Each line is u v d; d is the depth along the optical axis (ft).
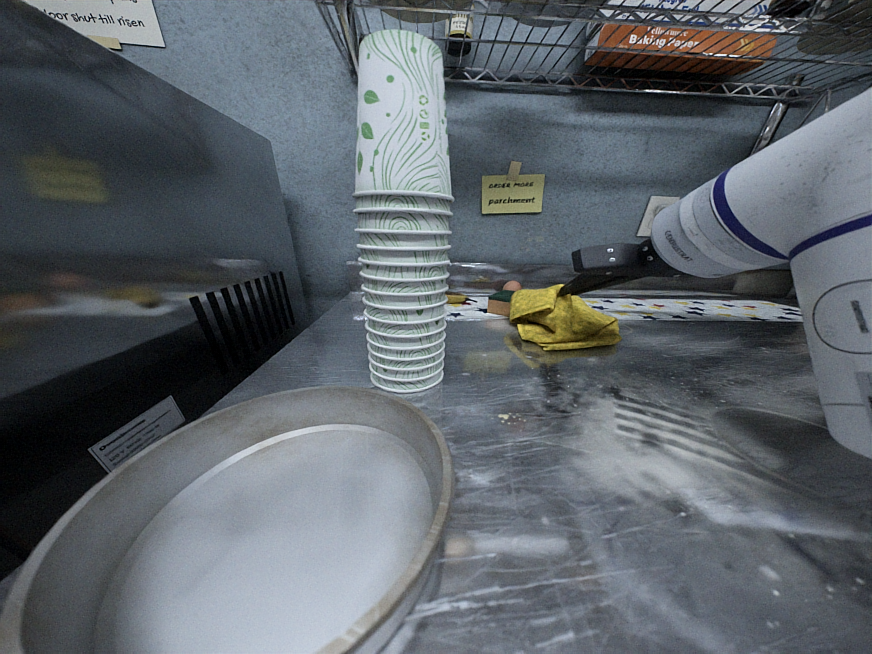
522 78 1.763
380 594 0.408
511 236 2.279
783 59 1.560
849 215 0.435
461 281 2.302
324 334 1.396
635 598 0.414
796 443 0.736
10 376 0.635
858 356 0.406
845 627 0.389
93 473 0.798
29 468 0.668
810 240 0.484
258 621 0.377
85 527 0.386
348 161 1.976
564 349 1.269
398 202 0.642
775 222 0.555
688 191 2.166
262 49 1.676
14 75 0.634
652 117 1.922
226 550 0.458
